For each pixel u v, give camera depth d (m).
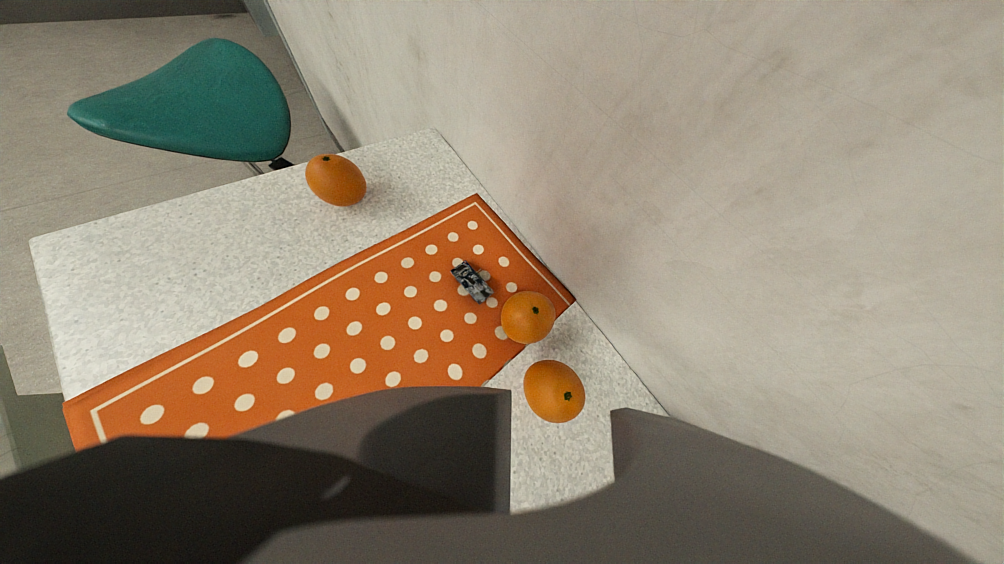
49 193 0.969
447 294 0.234
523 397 0.214
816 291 0.113
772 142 0.101
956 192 0.076
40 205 0.946
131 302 0.184
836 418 0.131
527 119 0.198
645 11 0.112
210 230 0.216
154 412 0.160
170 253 0.202
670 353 0.199
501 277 0.253
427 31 0.244
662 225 0.154
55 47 1.234
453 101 0.268
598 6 0.125
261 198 0.237
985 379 0.089
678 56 0.111
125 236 0.200
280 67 1.500
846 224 0.096
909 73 0.073
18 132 1.036
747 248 0.125
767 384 0.150
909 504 0.124
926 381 0.100
